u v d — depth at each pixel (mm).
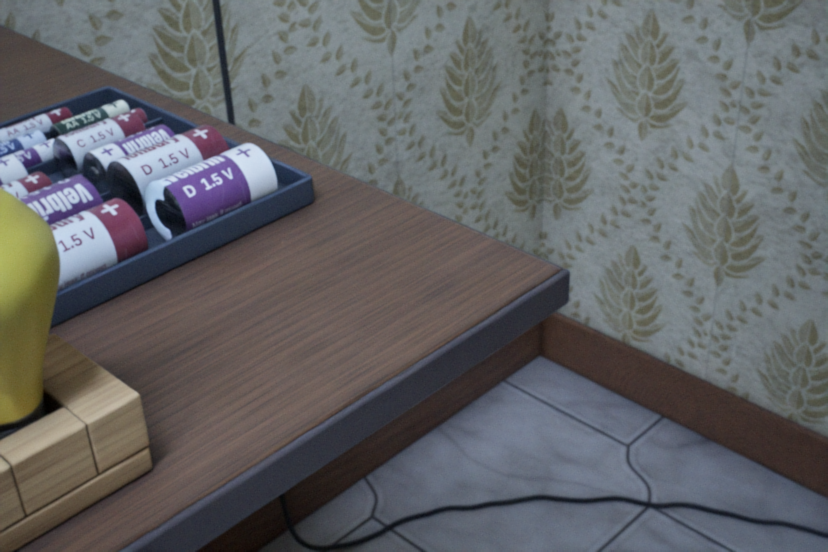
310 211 604
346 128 1302
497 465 1565
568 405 1672
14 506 390
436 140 1426
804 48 1266
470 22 1393
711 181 1428
